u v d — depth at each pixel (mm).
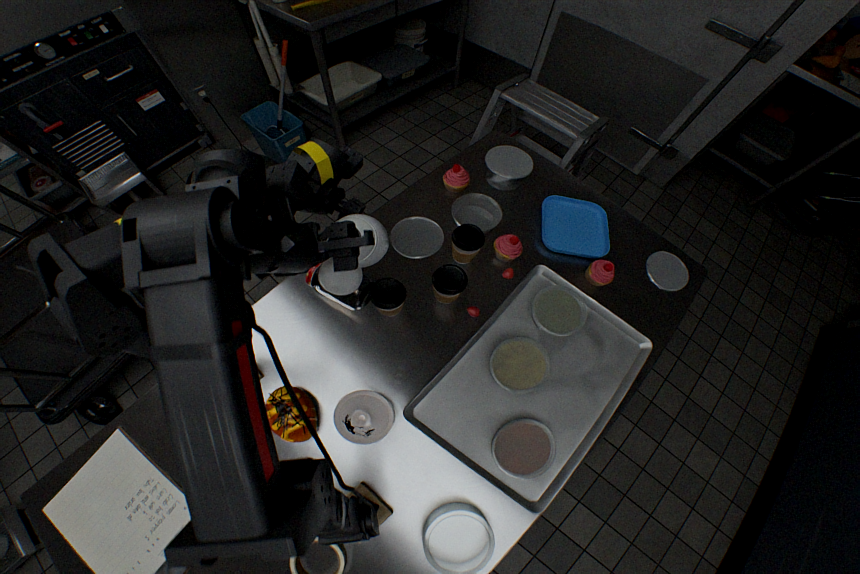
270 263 294
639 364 643
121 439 558
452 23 2129
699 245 1837
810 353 1550
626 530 1199
